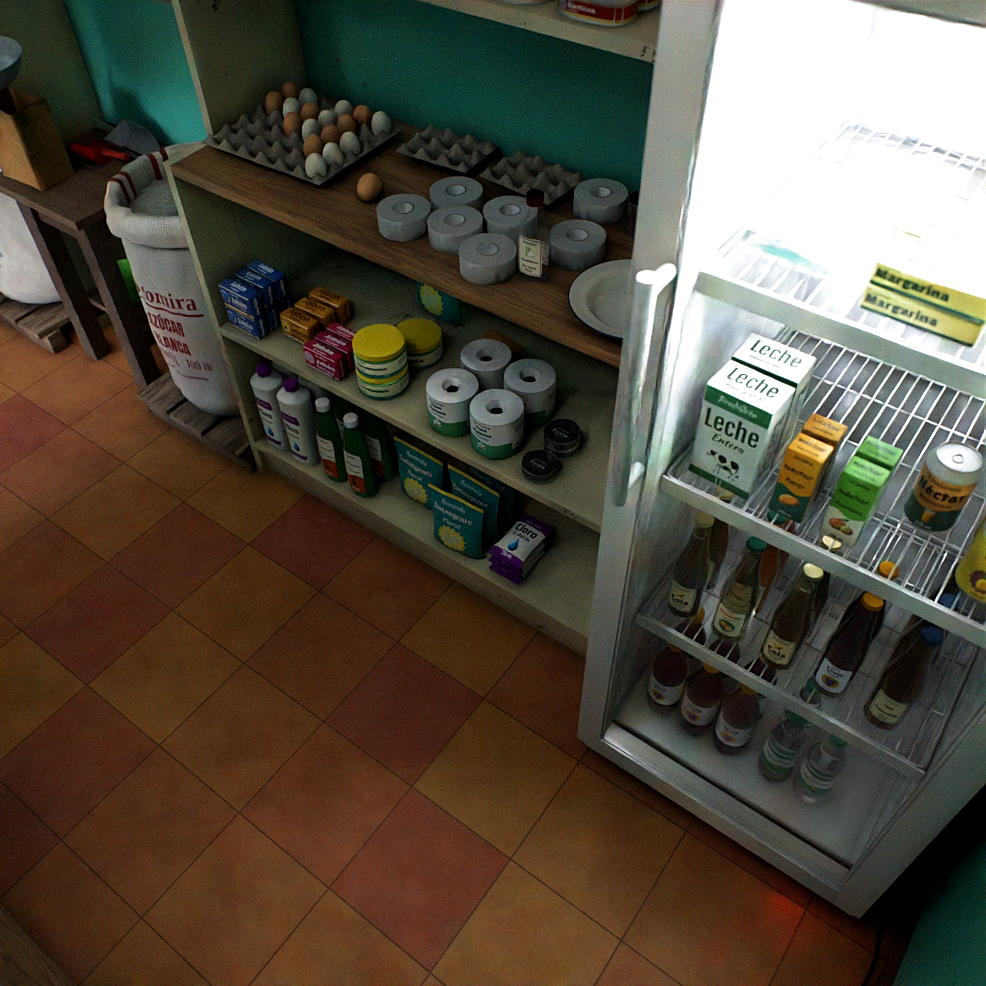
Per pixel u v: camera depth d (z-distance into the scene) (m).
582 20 1.199
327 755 1.900
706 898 1.690
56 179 2.338
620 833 1.775
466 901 1.697
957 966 1.163
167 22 2.147
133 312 2.516
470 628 2.103
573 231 1.523
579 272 1.504
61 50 2.397
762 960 1.616
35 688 2.026
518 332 2.039
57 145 2.302
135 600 2.181
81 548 2.294
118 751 1.919
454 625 2.110
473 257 1.474
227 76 1.800
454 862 1.746
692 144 0.833
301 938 1.661
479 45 1.645
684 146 0.839
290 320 1.994
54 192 2.310
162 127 2.429
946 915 1.352
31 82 2.370
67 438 2.565
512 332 2.039
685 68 0.791
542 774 1.860
